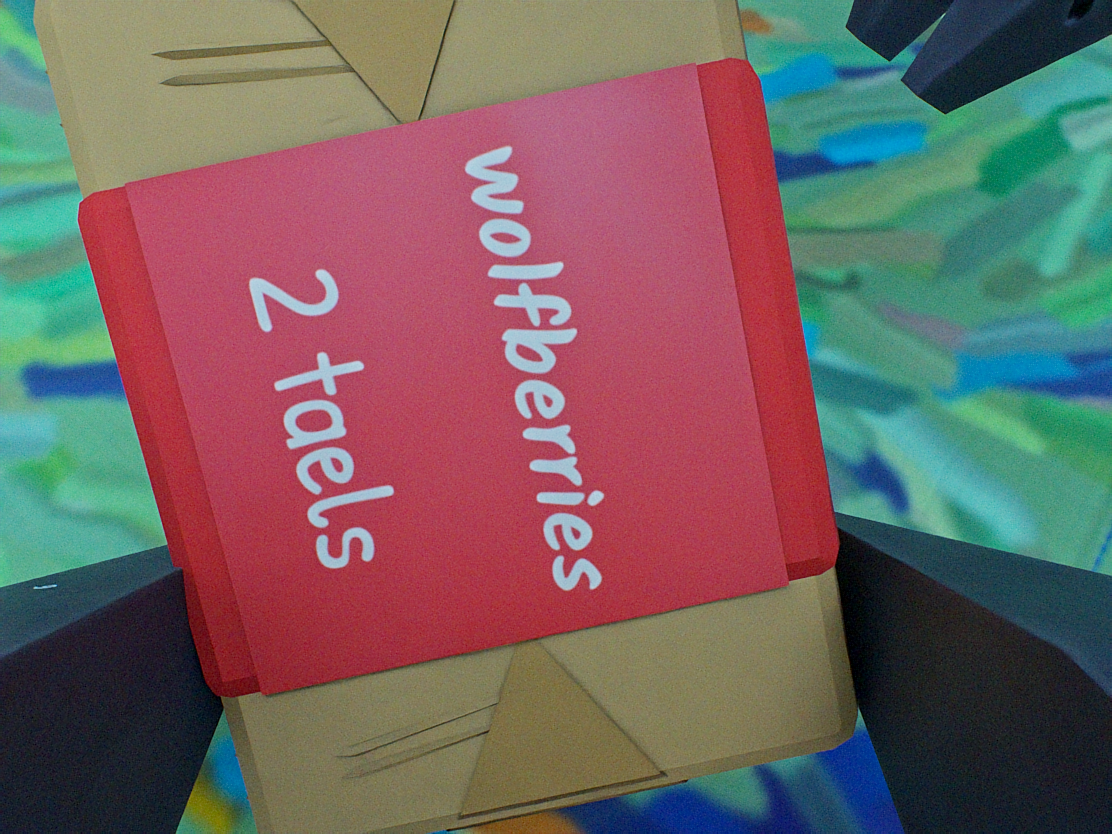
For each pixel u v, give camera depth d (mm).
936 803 69
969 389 156
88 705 64
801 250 168
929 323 162
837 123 184
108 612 67
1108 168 180
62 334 156
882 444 150
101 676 65
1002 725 58
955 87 72
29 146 175
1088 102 188
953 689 65
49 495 142
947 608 66
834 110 185
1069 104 188
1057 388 156
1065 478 148
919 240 170
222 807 122
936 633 68
